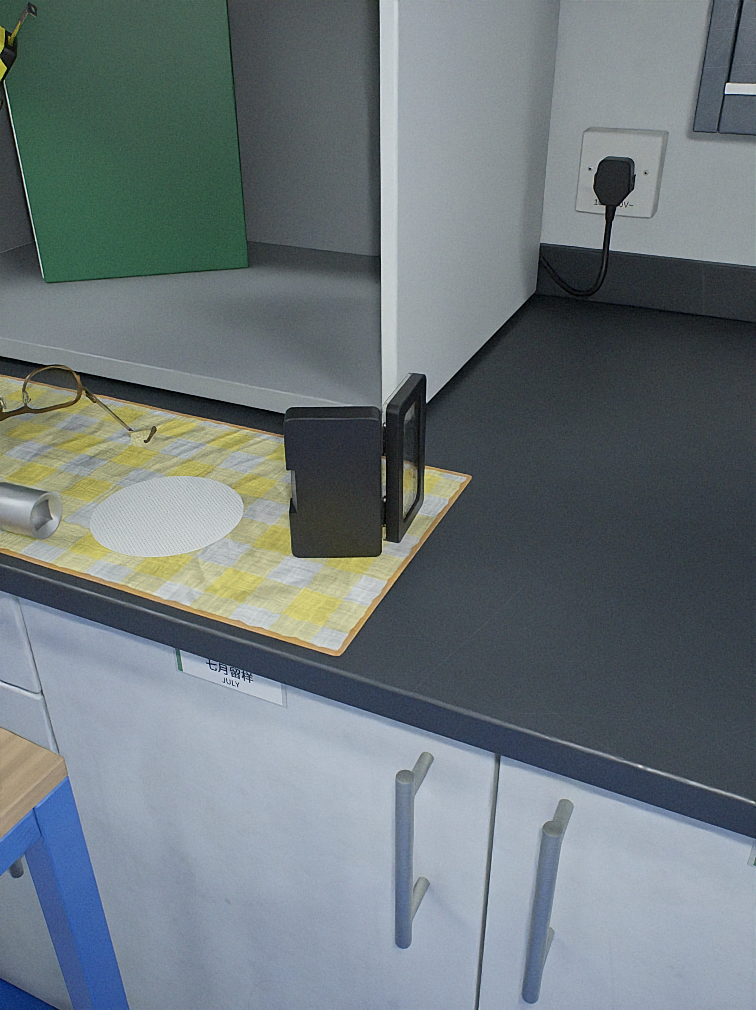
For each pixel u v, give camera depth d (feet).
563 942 2.055
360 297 3.310
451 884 2.130
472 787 1.939
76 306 3.252
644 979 1.996
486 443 2.525
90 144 3.271
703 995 1.939
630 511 2.211
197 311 3.195
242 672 2.078
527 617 1.861
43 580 1.998
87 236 3.426
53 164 3.276
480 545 2.089
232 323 3.087
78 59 3.130
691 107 3.130
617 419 2.648
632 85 3.175
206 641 1.853
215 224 3.513
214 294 3.354
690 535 2.118
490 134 2.691
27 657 2.458
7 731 1.796
